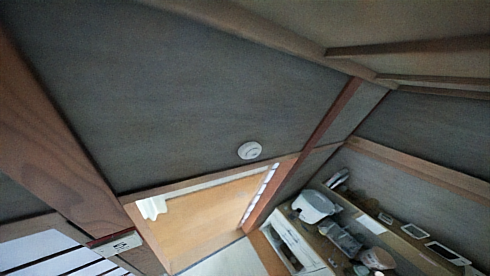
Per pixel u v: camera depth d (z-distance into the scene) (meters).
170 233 1.589
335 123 0.807
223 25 0.227
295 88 0.450
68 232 0.396
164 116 0.306
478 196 0.678
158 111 0.293
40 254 0.433
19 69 0.170
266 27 0.259
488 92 0.609
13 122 0.196
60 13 0.166
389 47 0.269
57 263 0.498
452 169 0.734
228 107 0.372
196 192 2.180
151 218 1.658
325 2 0.179
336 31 0.258
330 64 0.410
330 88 0.546
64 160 0.257
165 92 0.276
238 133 0.460
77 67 0.200
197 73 0.281
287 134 0.621
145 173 0.383
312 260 1.092
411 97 0.813
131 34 0.204
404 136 0.861
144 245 0.629
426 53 0.237
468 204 0.710
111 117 0.260
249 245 1.596
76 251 0.504
